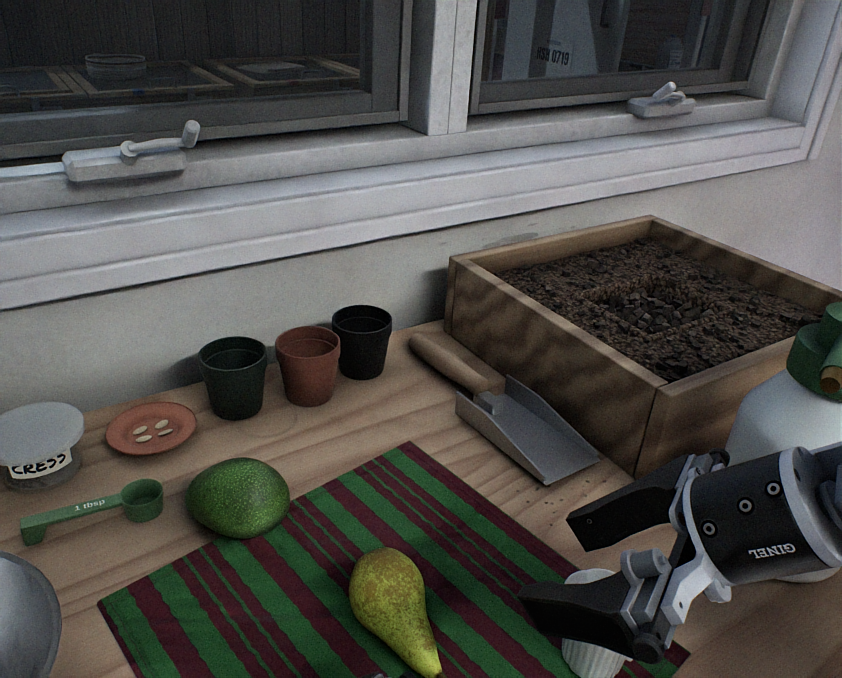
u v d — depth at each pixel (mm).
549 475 676
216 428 734
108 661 496
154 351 796
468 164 936
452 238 956
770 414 549
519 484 678
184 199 766
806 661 521
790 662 520
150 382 811
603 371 694
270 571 571
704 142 1133
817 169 1374
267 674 492
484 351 867
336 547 596
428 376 840
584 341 708
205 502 570
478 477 684
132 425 723
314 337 798
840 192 1464
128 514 611
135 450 680
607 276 926
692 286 908
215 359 761
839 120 1335
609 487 680
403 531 616
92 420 738
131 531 604
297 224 807
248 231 778
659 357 746
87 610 532
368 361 809
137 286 750
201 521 586
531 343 782
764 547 317
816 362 517
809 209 1429
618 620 315
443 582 569
